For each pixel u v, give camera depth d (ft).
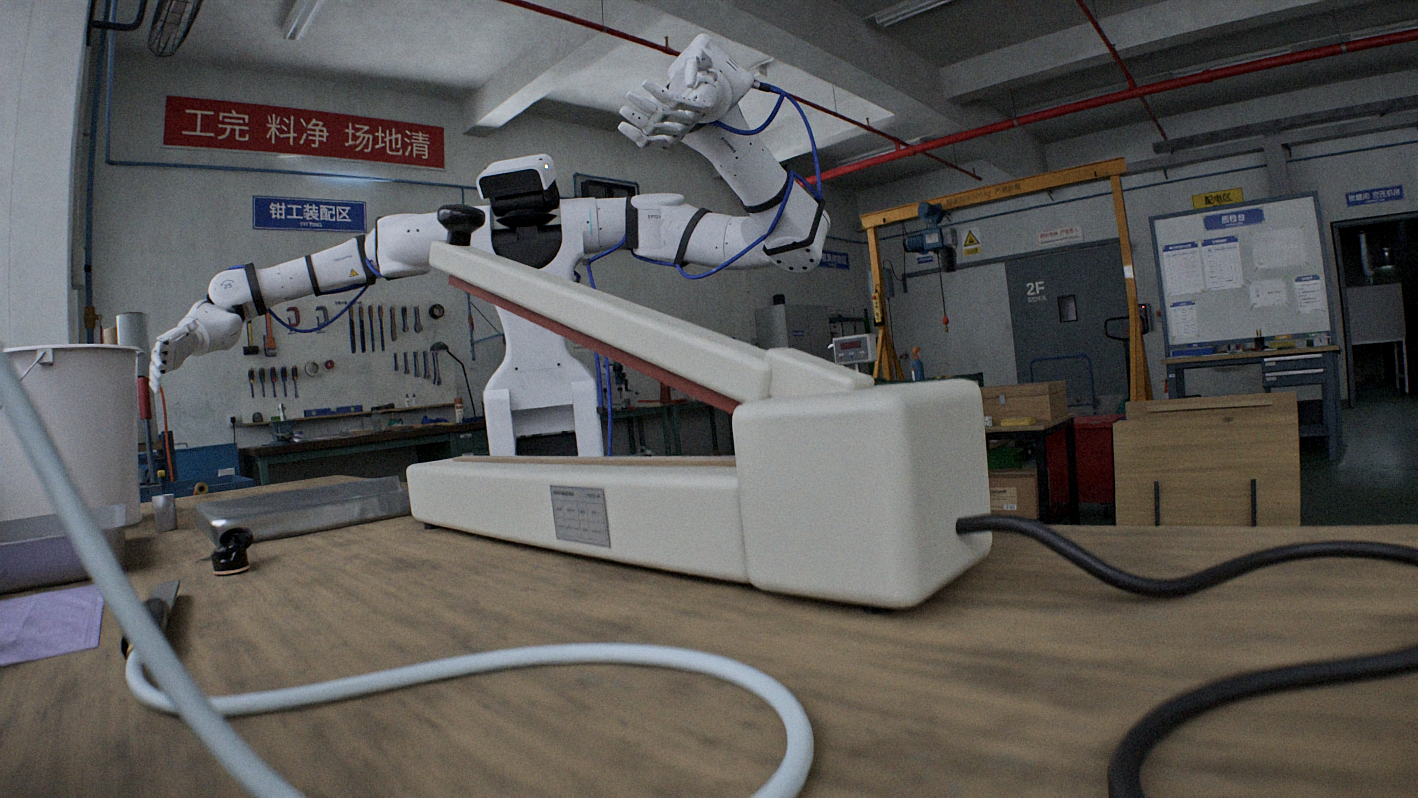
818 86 20.353
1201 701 0.564
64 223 4.625
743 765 0.632
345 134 15.631
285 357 14.458
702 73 2.492
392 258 3.685
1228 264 15.648
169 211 12.480
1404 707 0.471
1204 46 17.299
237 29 11.956
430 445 16.300
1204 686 0.577
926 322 31.926
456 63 15.903
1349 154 19.279
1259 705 0.557
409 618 1.186
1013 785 0.531
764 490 1.107
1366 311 22.239
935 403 1.023
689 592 1.256
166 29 5.895
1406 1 13.054
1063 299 33.988
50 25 4.366
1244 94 20.944
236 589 1.425
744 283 26.993
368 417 16.016
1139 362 17.432
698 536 1.256
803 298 29.814
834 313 31.255
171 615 1.100
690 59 2.309
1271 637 0.690
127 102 11.622
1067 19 16.137
